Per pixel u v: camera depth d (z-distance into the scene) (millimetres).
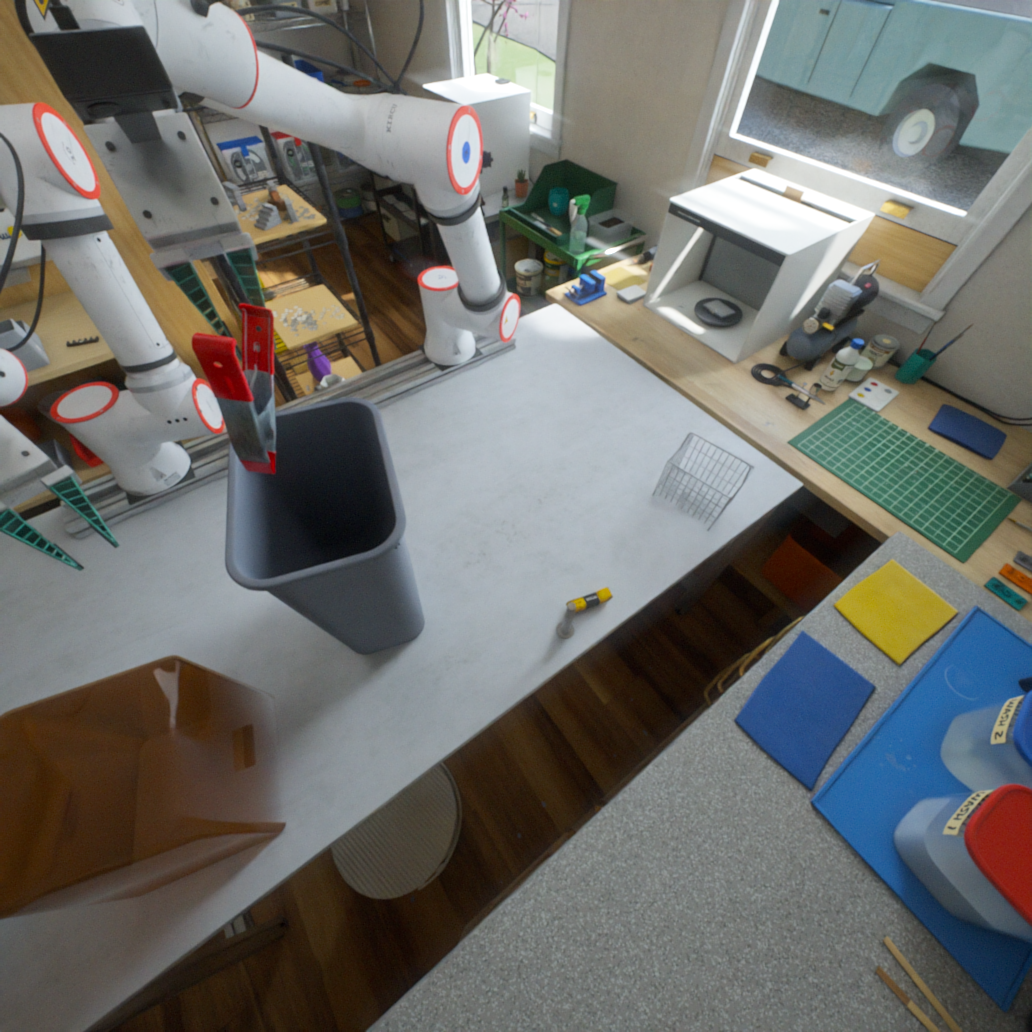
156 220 370
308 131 660
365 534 928
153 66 305
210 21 418
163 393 870
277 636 873
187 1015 1146
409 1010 570
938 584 911
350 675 831
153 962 613
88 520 487
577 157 2030
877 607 880
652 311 1556
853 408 1276
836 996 578
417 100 707
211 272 2948
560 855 659
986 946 603
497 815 1389
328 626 676
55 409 864
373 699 807
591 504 1055
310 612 617
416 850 1075
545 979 586
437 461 1131
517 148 2143
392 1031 559
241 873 667
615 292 1627
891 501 1088
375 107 716
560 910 625
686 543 995
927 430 1230
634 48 1603
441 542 995
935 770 720
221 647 860
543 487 1084
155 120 351
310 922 1247
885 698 785
